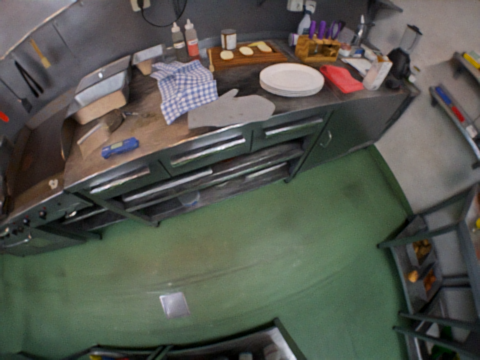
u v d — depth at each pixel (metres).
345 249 1.159
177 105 0.601
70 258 1.112
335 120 0.791
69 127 0.579
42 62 0.435
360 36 0.826
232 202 1.376
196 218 1.322
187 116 0.596
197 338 0.895
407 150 1.104
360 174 1.454
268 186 1.430
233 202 1.376
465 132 0.420
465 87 0.390
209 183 0.919
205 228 1.286
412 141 1.025
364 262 1.091
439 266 0.693
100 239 1.213
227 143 0.623
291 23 0.868
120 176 0.573
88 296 0.969
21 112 0.568
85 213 0.862
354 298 0.964
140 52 0.716
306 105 0.614
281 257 1.171
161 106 0.575
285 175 1.285
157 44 0.767
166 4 0.584
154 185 0.891
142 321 0.931
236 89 0.659
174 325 0.938
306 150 0.978
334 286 1.035
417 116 0.900
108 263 1.133
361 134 1.104
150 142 0.549
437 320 0.387
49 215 0.561
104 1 0.420
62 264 1.071
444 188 0.762
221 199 1.214
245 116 0.578
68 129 0.570
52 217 0.586
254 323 0.952
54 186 0.507
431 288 0.666
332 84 0.689
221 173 0.936
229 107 0.600
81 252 1.153
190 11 0.664
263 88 0.660
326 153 1.171
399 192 1.291
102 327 0.848
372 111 0.837
